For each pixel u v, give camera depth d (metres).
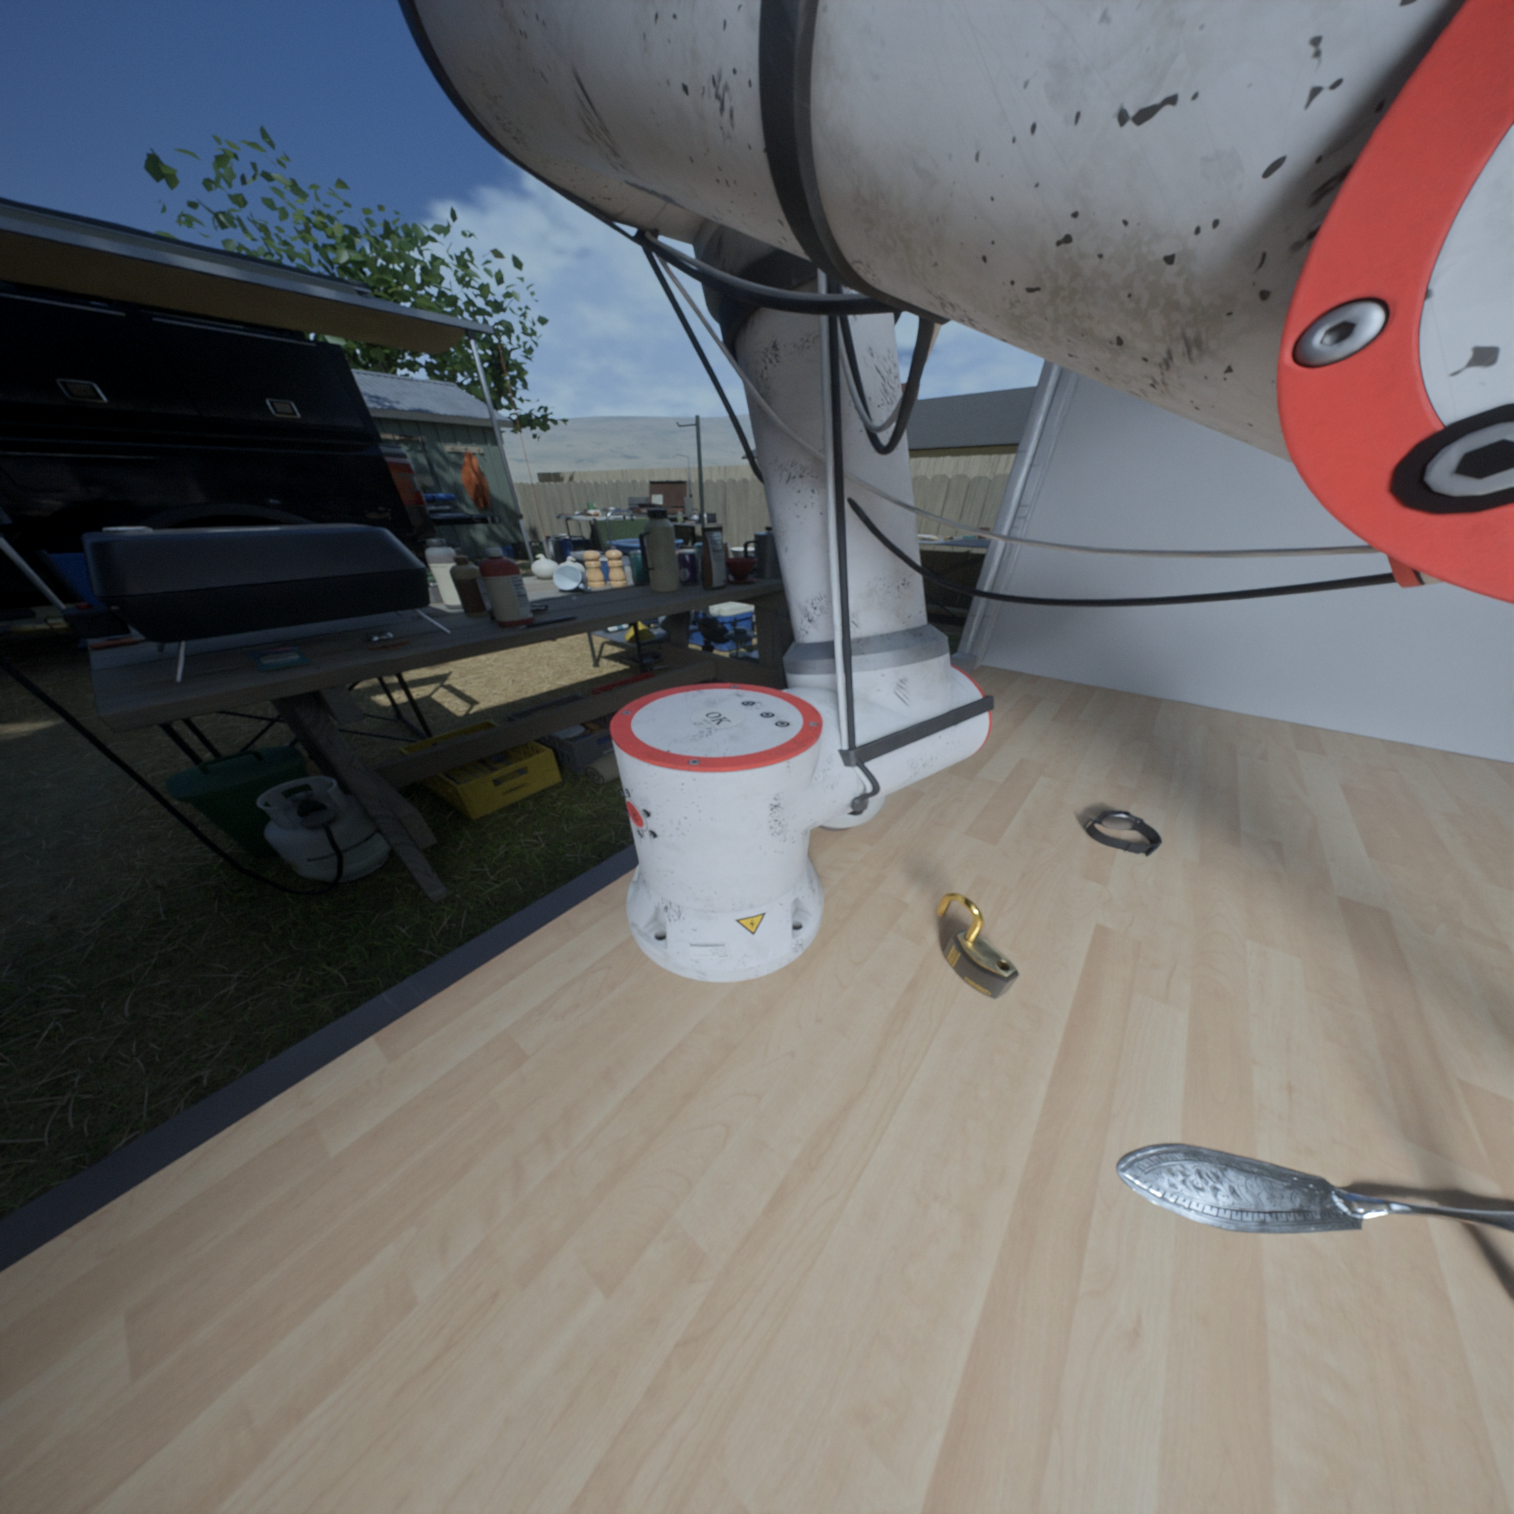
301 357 2.796
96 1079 0.819
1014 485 0.714
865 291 0.114
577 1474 0.161
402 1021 0.298
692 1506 0.156
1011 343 0.096
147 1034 0.887
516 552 7.045
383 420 5.763
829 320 0.233
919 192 0.079
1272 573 0.627
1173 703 0.749
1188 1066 0.275
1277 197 0.051
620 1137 0.244
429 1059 0.278
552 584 1.573
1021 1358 0.182
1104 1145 0.242
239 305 1.880
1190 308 0.063
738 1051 0.282
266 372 2.708
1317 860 0.430
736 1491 0.158
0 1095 0.798
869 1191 0.226
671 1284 0.199
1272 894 0.393
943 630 3.486
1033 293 0.078
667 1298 0.196
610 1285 0.199
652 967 0.332
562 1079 0.269
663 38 0.098
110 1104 0.775
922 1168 0.233
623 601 1.331
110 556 0.664
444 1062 0.276
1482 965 0.334
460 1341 0.186
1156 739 0.640
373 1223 0.216
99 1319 0.191
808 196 0.094
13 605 2.641
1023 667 0.871
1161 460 0.637
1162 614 0.715
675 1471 0.161
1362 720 0.644
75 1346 0.184
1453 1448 0.165
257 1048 0.867
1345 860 0.430
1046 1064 0.276
